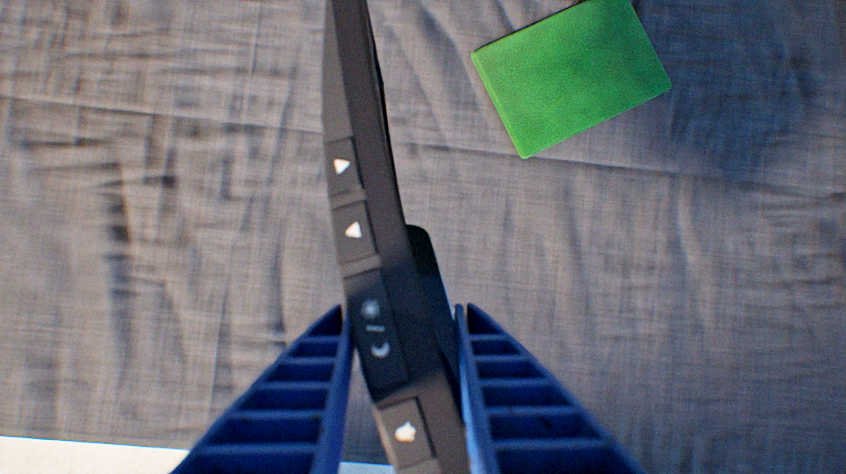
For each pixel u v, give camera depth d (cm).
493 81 37.7
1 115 35.9
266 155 37.0
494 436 10.4
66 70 36.4
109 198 36.1
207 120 36.9
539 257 37.9
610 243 38.3
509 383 11.1
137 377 35.4
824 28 40.7
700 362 38.2
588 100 38.1
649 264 38.4
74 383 35.1
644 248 38.5
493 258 37.7
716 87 39.7
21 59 36.3
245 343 36.0
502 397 11.2
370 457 36.1
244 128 37.0
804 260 39.3
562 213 38.2
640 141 39.0
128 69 36.7
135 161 36.4
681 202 38.9
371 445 36.2
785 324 38.9
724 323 38.5
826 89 40.4
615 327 37.9
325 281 36.7
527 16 39.1
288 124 37.3
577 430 10.4
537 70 38.0
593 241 38.3
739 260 38.9
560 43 38.2
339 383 11.1
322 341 12.7
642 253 38.5
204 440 9.5
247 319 36.2
